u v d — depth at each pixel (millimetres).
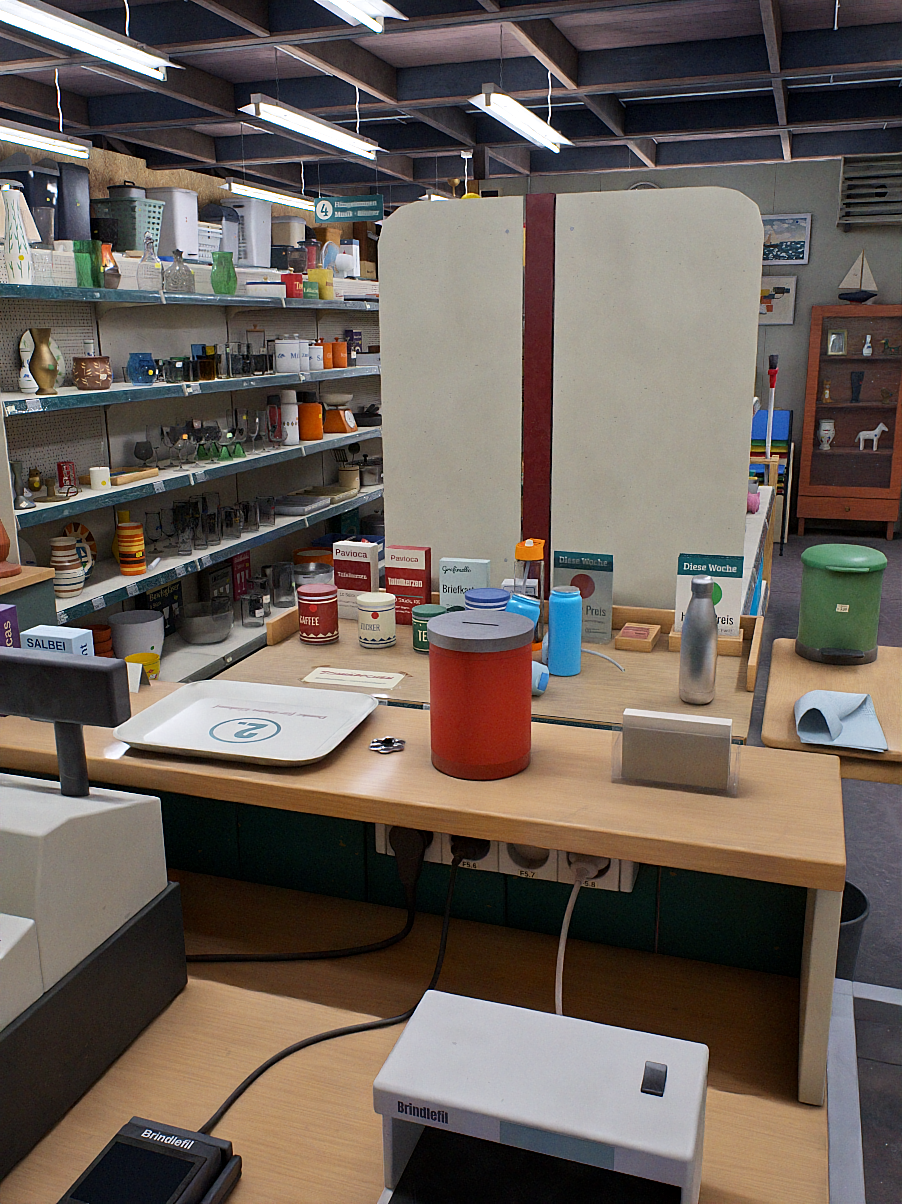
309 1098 805
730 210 2377
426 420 2730
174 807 1134
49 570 3150
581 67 6241
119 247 8291
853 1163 748
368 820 845
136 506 4466
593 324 2535
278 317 5534
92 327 4109
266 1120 783
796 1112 786
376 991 934
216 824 1121
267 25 5049
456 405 2694
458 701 851
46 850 752
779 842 758
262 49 6109
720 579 2436
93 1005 810
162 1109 795
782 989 931
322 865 1090
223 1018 899
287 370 5051
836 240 7390
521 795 838
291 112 5370
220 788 885
